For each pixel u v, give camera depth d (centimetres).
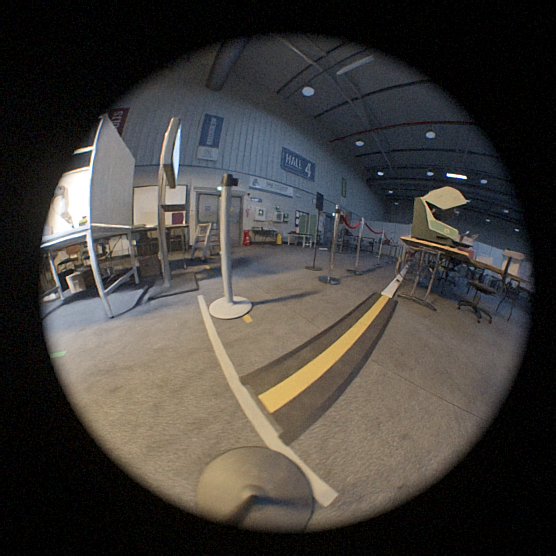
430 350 57.8
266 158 497.3
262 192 549.8
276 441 27.2
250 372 52.8
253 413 35.8
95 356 27.8
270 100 354.3
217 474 13.8
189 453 17.3
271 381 48.8
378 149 700.6
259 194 544.9
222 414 33.2
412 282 214.1
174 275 153.9
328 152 703.8
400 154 647.8
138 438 13.3
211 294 120.6
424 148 451.3
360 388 45.3
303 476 16.2
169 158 65.5
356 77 183.6
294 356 63.8
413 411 28.9
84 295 66.8
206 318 85.8
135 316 69.3
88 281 84.6
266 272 200.2
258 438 27.6
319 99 373.4
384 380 46.9
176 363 48.1
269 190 564.5
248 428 30.3
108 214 52.1
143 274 148.9
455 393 26.5
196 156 329.4
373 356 62.1
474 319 79.3
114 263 222.6
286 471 17.6
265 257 315.3
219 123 307.6
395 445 19.7
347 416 34.5
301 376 51.5
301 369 55.0
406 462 12.8
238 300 108.8
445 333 69.8
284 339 75.7
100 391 17.1
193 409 31.7
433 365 46.8
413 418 26.3
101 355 30.7
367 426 29.4
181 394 35.5
